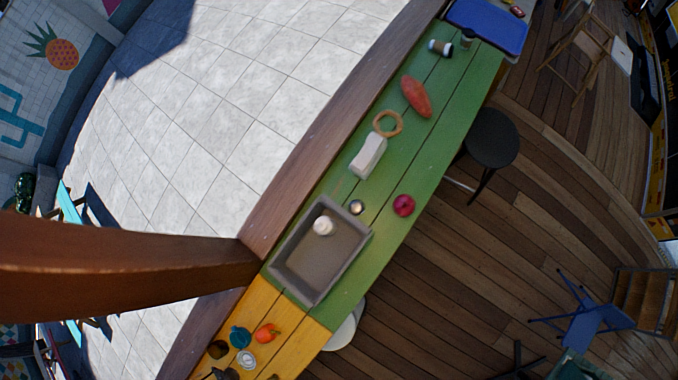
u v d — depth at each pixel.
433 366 1.574
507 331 1.503
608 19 1.656
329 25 2.333
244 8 2.678
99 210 2.601
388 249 0.923
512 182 1.718
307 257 0.970
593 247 1.431
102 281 0.331
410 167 0.963
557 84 1.748
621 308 1.155
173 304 2.096
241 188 2.161
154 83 2.767
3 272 0.128
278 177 1.009
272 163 2.143
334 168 1.023
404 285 1.753
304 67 2.277
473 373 1.487
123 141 2.699
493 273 1.627
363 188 0.985
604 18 1.675
